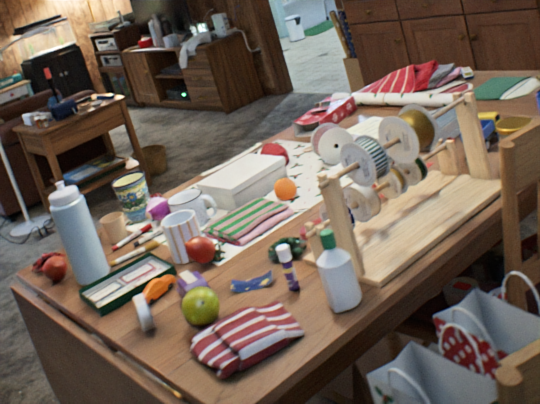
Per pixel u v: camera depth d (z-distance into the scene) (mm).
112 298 1517
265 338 1158
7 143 4607
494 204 1439
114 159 4689
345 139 1897
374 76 4336
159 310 1416
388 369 1108
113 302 1471
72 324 1518
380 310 1219
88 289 1574
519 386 715
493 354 1083
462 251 1452
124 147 5751
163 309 1415
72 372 1610
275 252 1467
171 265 1557
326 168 1897
